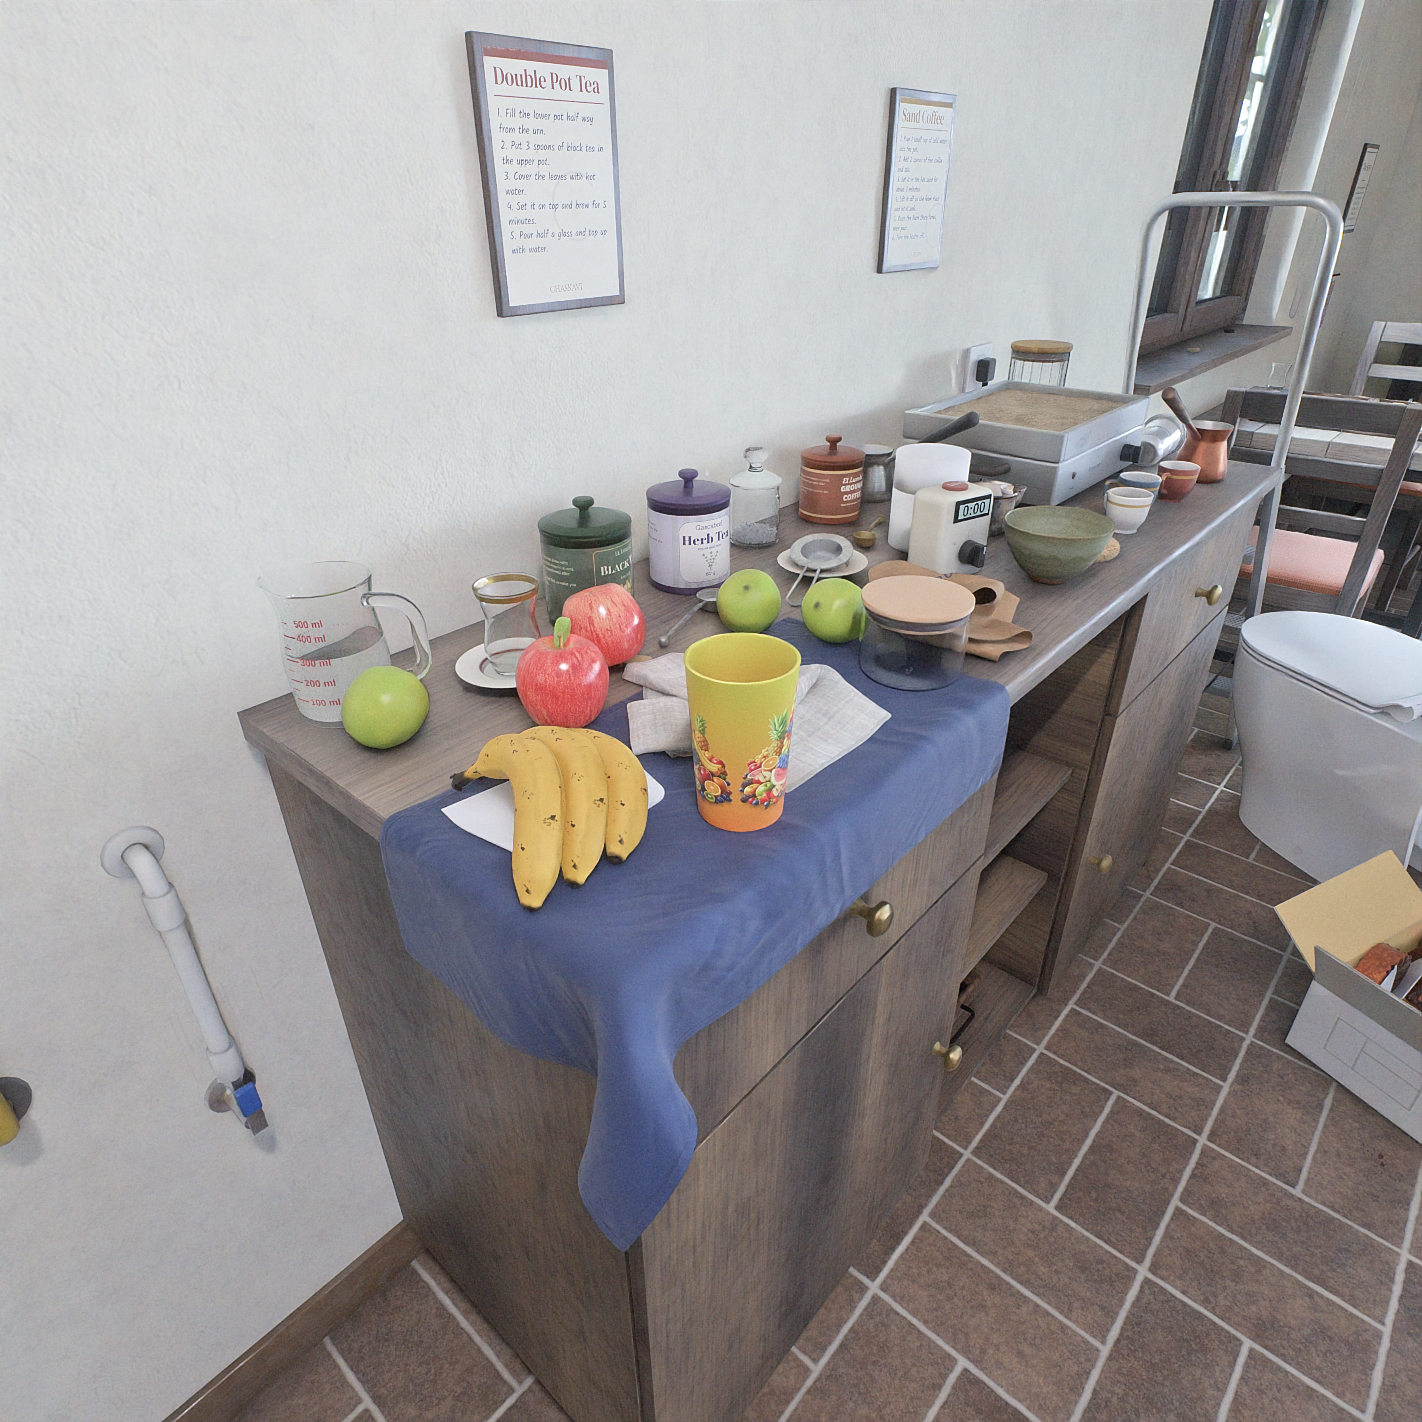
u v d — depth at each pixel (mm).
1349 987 1423
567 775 629
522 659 760
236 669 822
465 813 672
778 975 714
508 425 955
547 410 986
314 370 787
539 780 601
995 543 1194
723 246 1102
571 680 744
